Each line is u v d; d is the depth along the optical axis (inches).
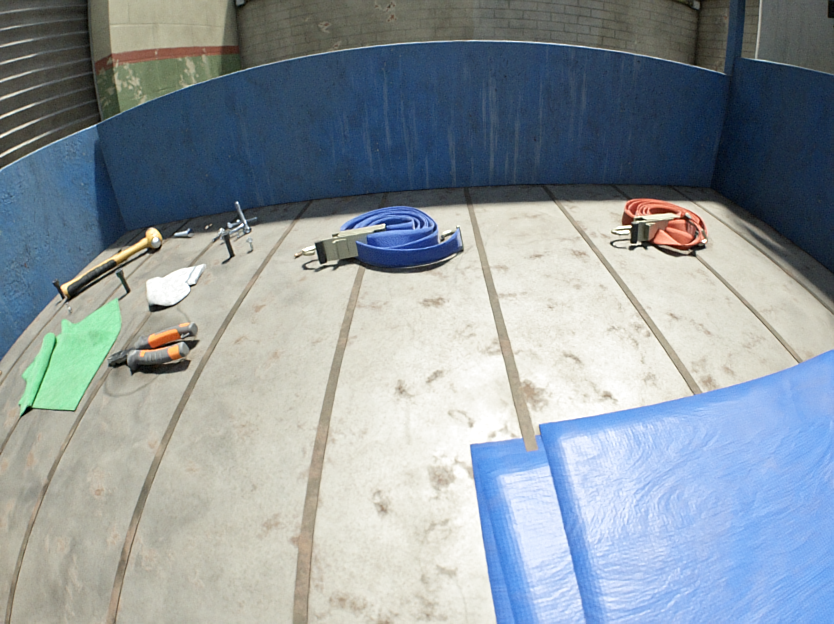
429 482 10.72
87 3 24.37
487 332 17.20
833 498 7.82
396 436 12.23
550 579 7.84
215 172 29.09
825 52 19.58
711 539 8.09
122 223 28.82
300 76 26.18
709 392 13.36
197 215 31.00
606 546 8.55
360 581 7.60
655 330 17.03
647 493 9.94
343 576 7.65
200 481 9.30
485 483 10.67
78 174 20.69
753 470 9.89
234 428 11.62
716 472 10.16
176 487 8.78
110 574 4.73
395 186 33.55
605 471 10.83
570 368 15.18
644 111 32.30
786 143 25.24
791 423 11.25
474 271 21.79
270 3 73.03
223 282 20.58
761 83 26.40
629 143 34.11
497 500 10.14
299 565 7.64
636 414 12.79
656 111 32.38
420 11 83.69
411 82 28.38
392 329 17.29
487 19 87.54
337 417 12.75
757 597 5.93
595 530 9.05
